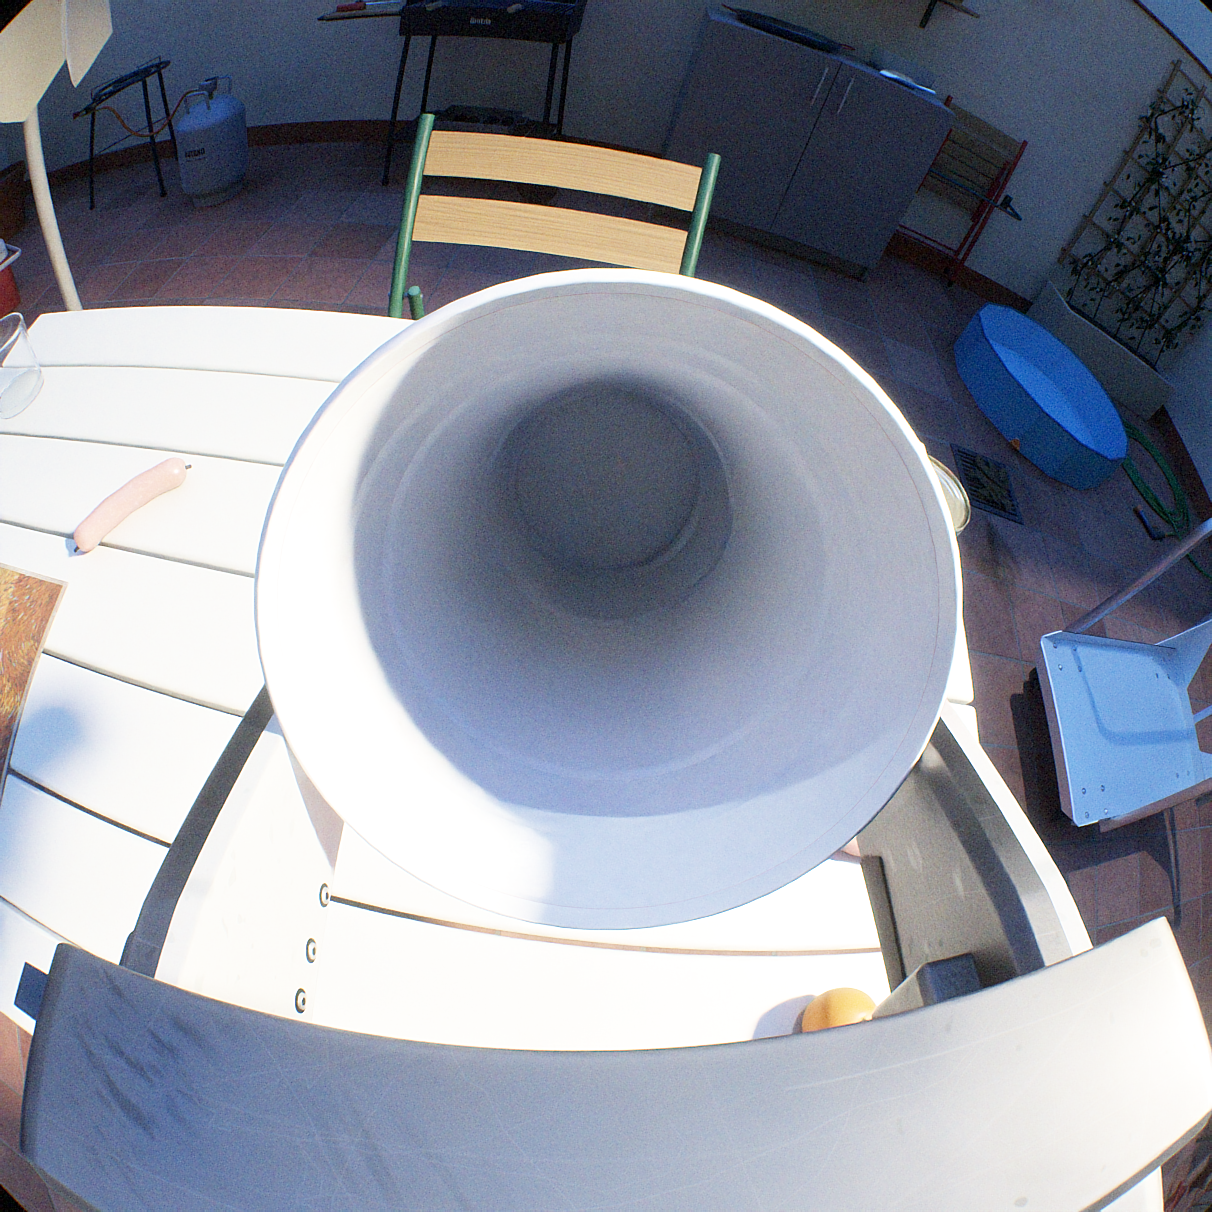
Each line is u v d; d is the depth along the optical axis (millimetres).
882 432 60
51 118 1394
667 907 81
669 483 167
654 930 355
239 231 1683
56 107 1344
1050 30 1143
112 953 261
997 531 1675
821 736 86
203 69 1569
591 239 799
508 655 123
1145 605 1747
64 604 354
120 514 384
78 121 1521
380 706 84
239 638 382
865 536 76
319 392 490
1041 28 1157
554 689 122
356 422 61
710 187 756
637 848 90
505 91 1954
